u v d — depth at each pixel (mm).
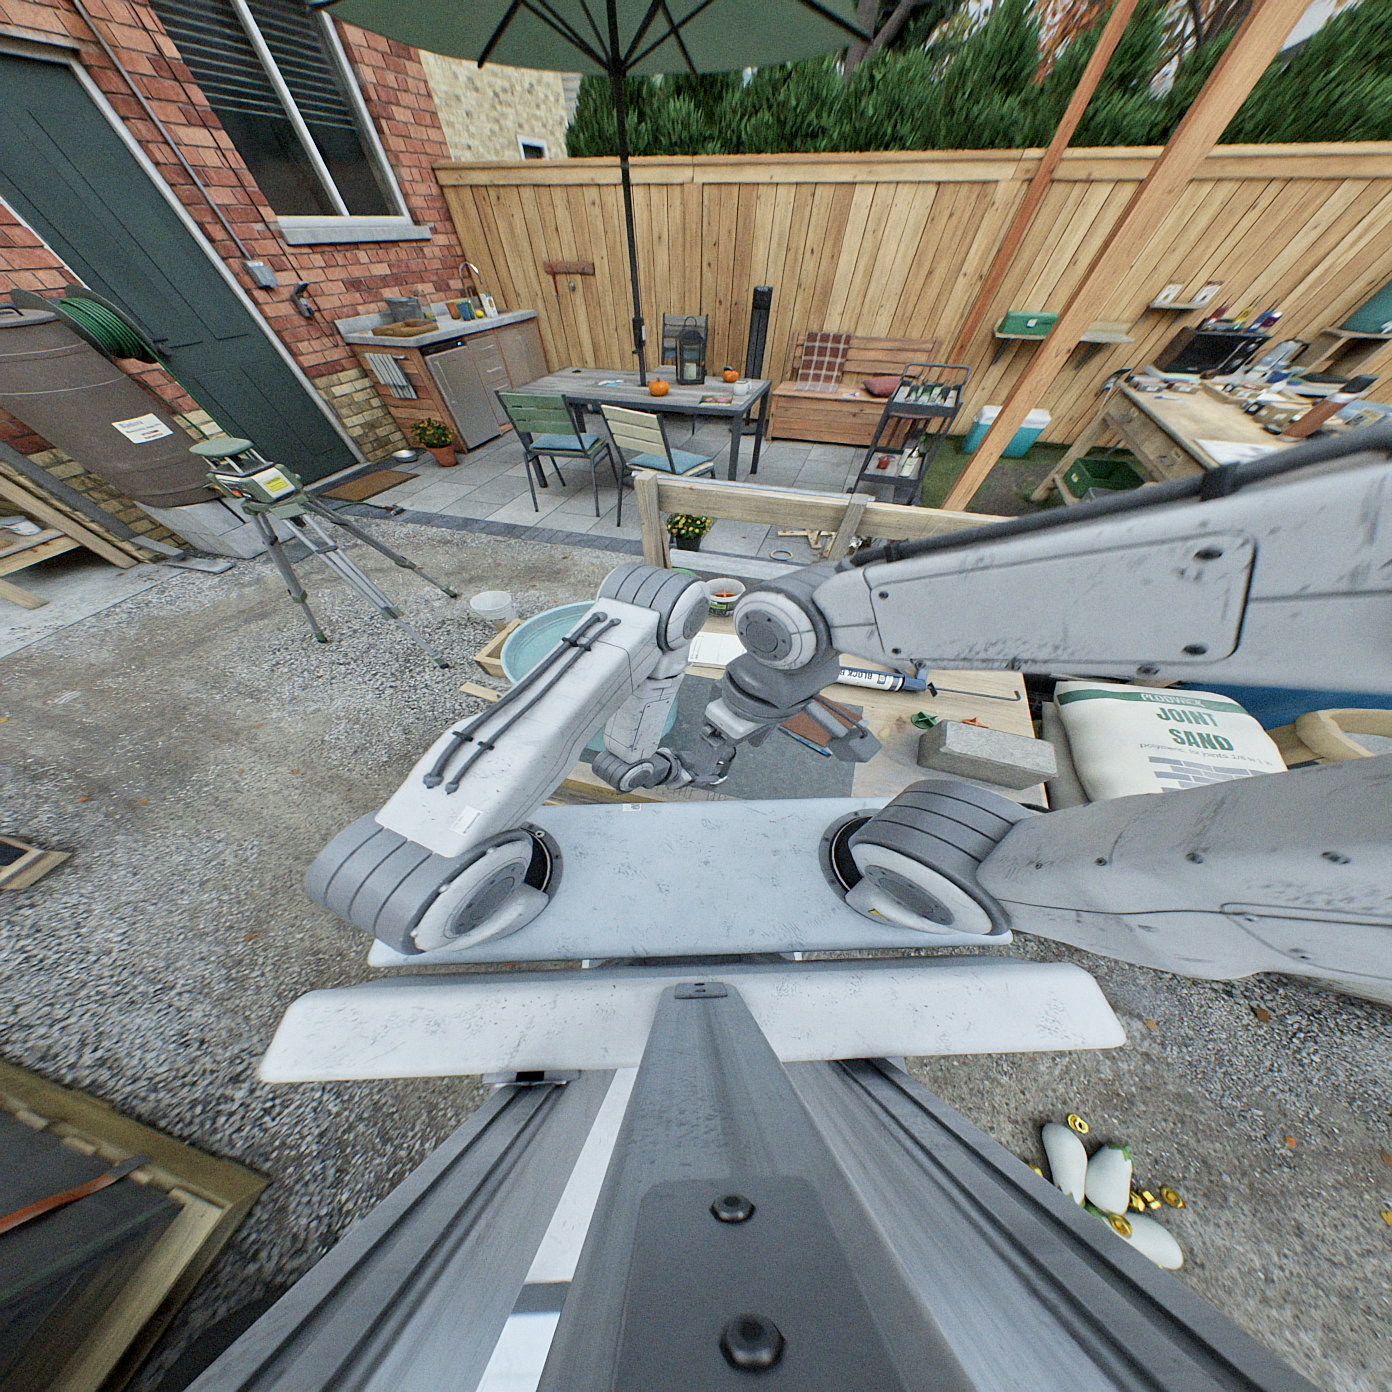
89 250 2119
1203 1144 988
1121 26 2187
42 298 1843
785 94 3160
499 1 1808
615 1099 624
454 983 296
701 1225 63
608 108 3412
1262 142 2822
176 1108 1026
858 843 309
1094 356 3367
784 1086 114
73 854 1429
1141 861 162
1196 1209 923
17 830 1486
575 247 3558
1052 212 2808
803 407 3759
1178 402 2272
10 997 1166
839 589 177
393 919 236
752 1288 52
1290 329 2999
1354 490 77
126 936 1271
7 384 1763
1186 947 168
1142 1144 988
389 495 3261
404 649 2102
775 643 214
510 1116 201
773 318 3650
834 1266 55
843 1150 244
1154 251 2847
